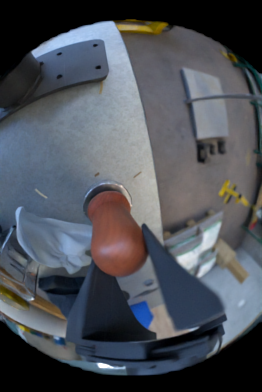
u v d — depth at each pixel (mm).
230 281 2308
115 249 75
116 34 57
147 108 845
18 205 126
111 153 137
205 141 1106
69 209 151
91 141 125
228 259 1681
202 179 1303
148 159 153
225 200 1610
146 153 148
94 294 72
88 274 85
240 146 1284
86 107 107
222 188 1476
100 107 111
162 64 662
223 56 547
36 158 113
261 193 1708
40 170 120
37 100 84
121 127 127
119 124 125
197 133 966
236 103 973
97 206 125
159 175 1132
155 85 761
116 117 121
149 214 190
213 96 565
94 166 138
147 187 169
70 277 208
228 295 1996
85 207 144
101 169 142
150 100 818
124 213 107
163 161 1083
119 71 95
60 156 122
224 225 1960
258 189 2012
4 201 116
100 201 126
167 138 998
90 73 81
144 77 710
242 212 2070
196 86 752
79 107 105
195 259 1288
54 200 140
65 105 99
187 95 837
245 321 960
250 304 1348
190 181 1264
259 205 1906
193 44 494
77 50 58
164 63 658
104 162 140
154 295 368
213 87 773
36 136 103
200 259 1681
